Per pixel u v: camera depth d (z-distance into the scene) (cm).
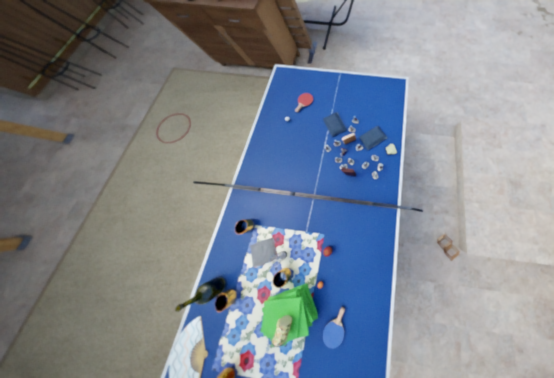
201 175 195.0
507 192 174.0
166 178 194.1
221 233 106.8
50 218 181.4
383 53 249.1
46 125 214.7
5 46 197.2
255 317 93.7
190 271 166.4
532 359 146.3
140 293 161.0
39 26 215.0
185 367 87.4
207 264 101.6
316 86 140.1
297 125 129.4
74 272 166.3
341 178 117.1
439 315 155.6
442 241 174.0
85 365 145.6
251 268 100.8
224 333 91.6
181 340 90.8
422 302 158.6
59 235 176.3
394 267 101.0
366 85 140.3
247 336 91.2
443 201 185.9
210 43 201.3
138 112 220.1
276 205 111.8
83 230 177.7
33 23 211.2
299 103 133.4
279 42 197.2
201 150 204.2
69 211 183.5
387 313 94.3
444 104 222.9
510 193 173.7
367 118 131.1
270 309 85.4
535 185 176.1
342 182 116.3
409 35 259.7
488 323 153.8
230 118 217.2
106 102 224.7
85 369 144.8
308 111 133.0
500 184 176.4
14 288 162.4
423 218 180.7
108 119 217.1
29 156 202.3
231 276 99.8
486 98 225.5
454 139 208.0
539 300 158.9
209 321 93.4
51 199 187.3
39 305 158.4
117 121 216.2
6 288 162.5
